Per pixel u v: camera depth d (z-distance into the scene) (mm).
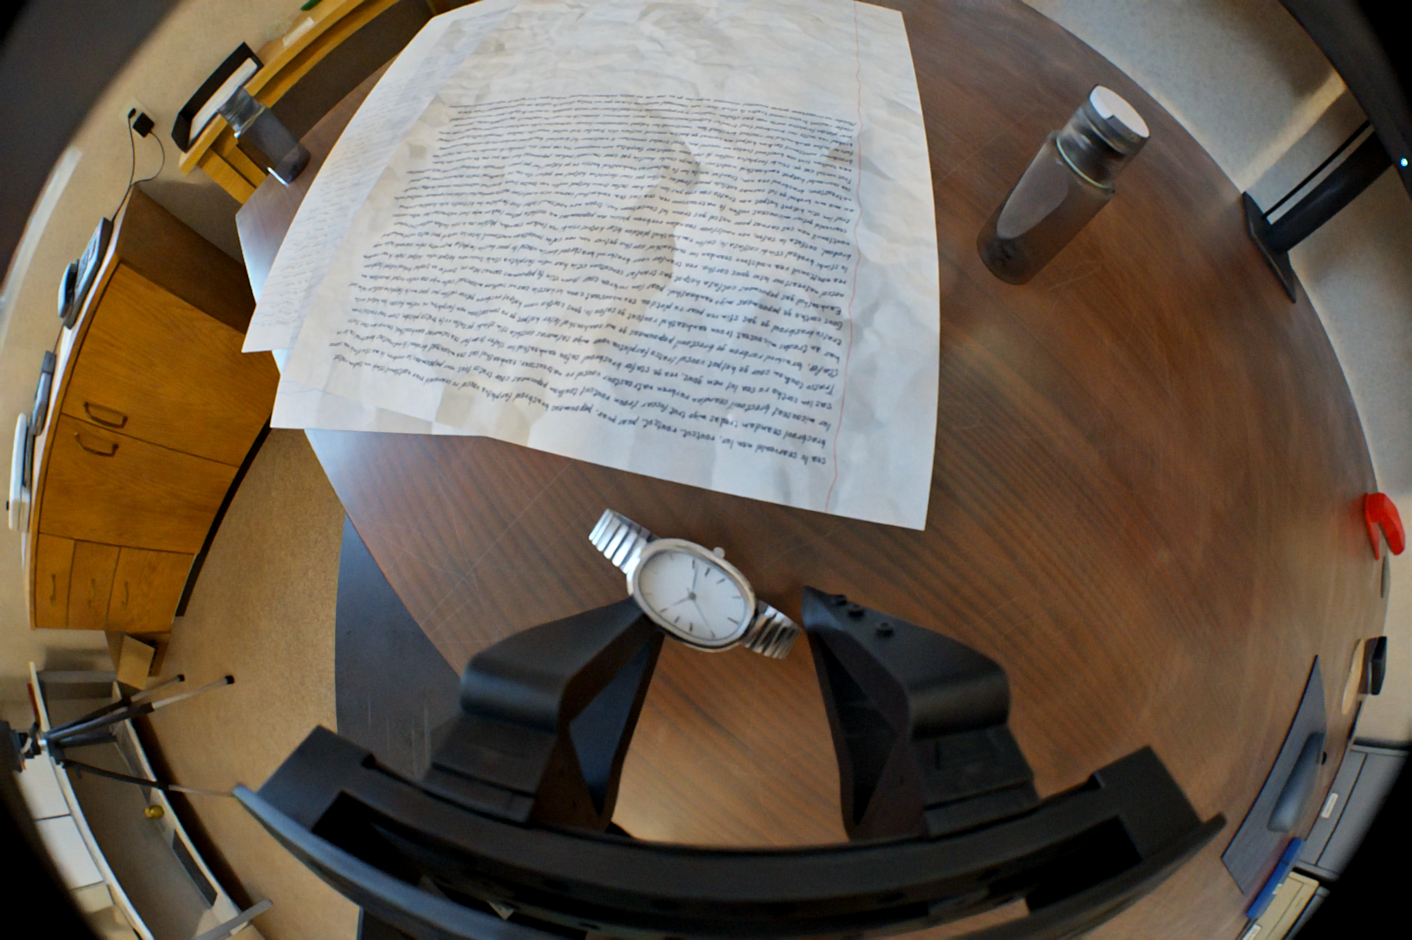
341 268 193
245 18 416
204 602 863
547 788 53
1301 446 123
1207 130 192
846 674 100
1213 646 110
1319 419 122
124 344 414
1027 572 139
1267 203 166
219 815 620
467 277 185
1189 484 136
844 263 174
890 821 52
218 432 771
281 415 179
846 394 160
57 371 275
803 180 186
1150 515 136
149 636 716
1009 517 145
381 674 255
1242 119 139
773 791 127
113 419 435
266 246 219
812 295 171
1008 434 153
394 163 210
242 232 231
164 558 692
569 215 188
